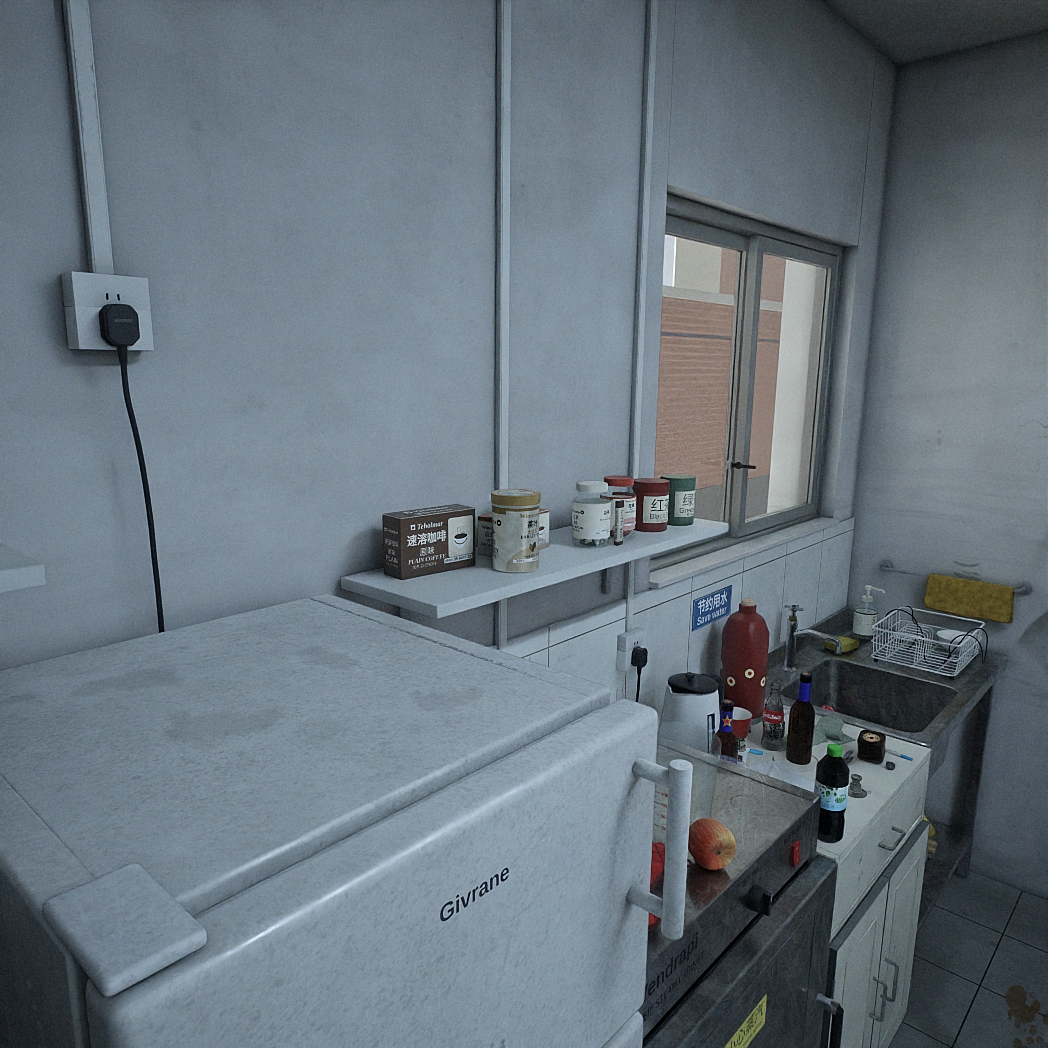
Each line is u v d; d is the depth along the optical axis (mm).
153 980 456
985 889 2812
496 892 663
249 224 1089
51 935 490
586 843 756
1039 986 2374
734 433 2412
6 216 881
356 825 623
